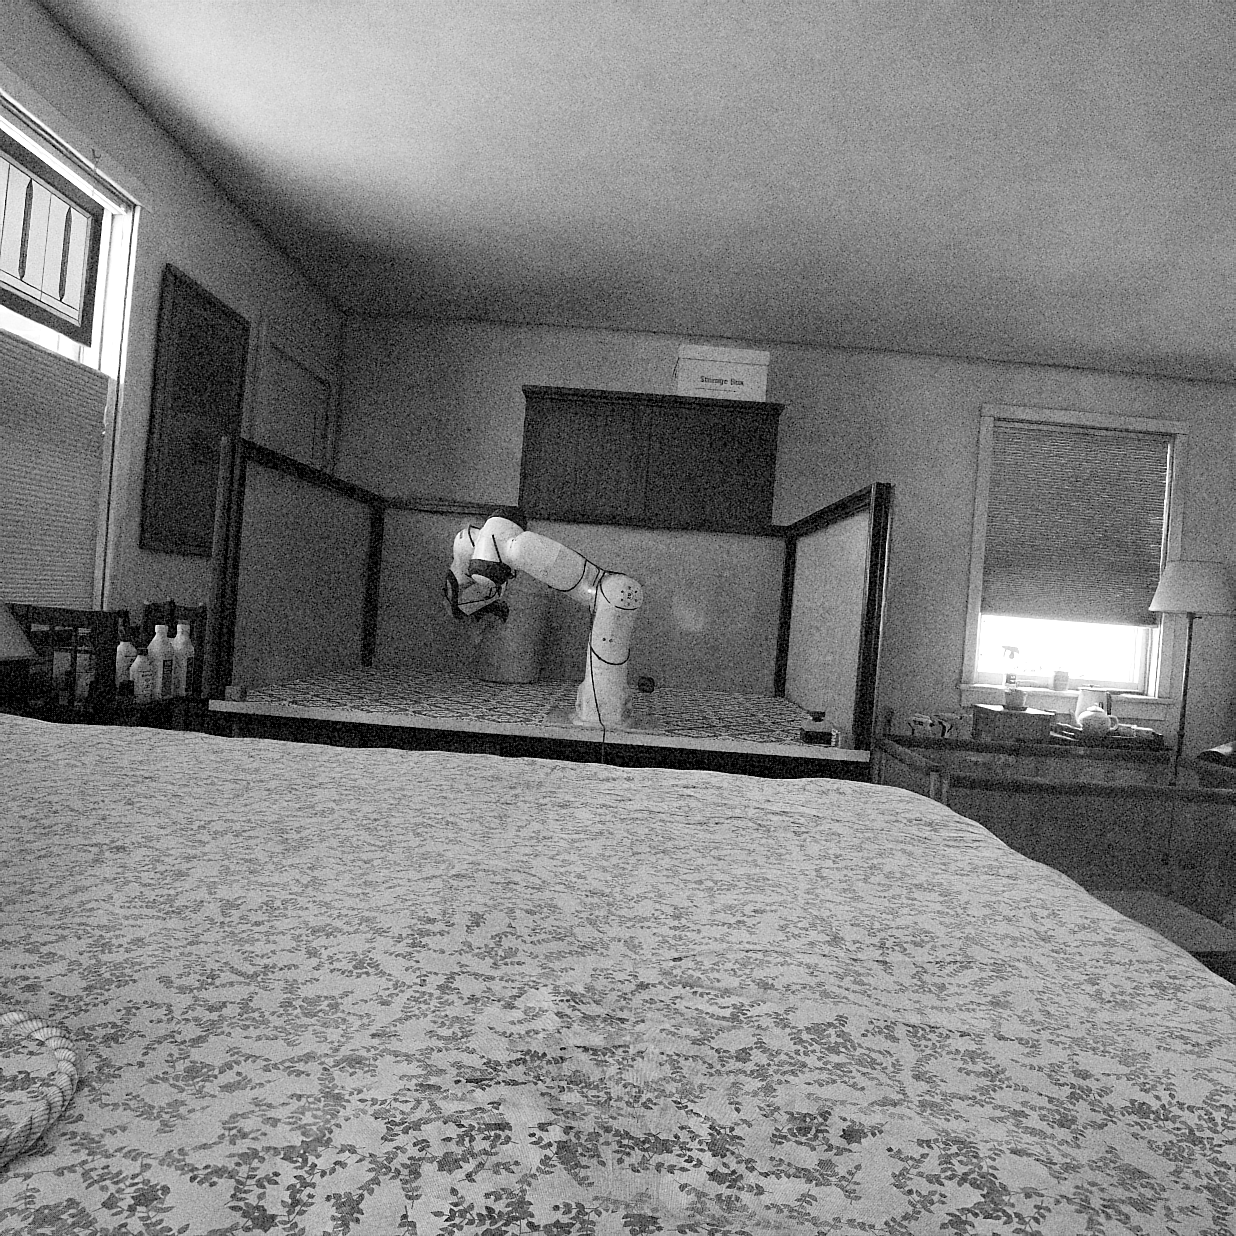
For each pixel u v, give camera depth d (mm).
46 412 2245
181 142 2709
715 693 3385
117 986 537
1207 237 2813
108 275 2514
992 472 4402
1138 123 2217
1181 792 2095
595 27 2034
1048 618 4404
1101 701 4189
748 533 3432
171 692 2299
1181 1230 380
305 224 3315
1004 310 3670
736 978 633
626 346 4384
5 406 2092
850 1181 411
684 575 3491
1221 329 3633
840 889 872
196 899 706
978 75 2091
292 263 3717
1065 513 4403
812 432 4385
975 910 825
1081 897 896
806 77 2167
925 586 4392
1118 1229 376
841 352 4378
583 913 756
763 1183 406
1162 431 4356
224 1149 390
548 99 2358
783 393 4383
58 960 564
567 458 3786
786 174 2677
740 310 3957
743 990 615
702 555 3487
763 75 2175
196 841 871
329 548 3037
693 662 3484
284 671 2722
